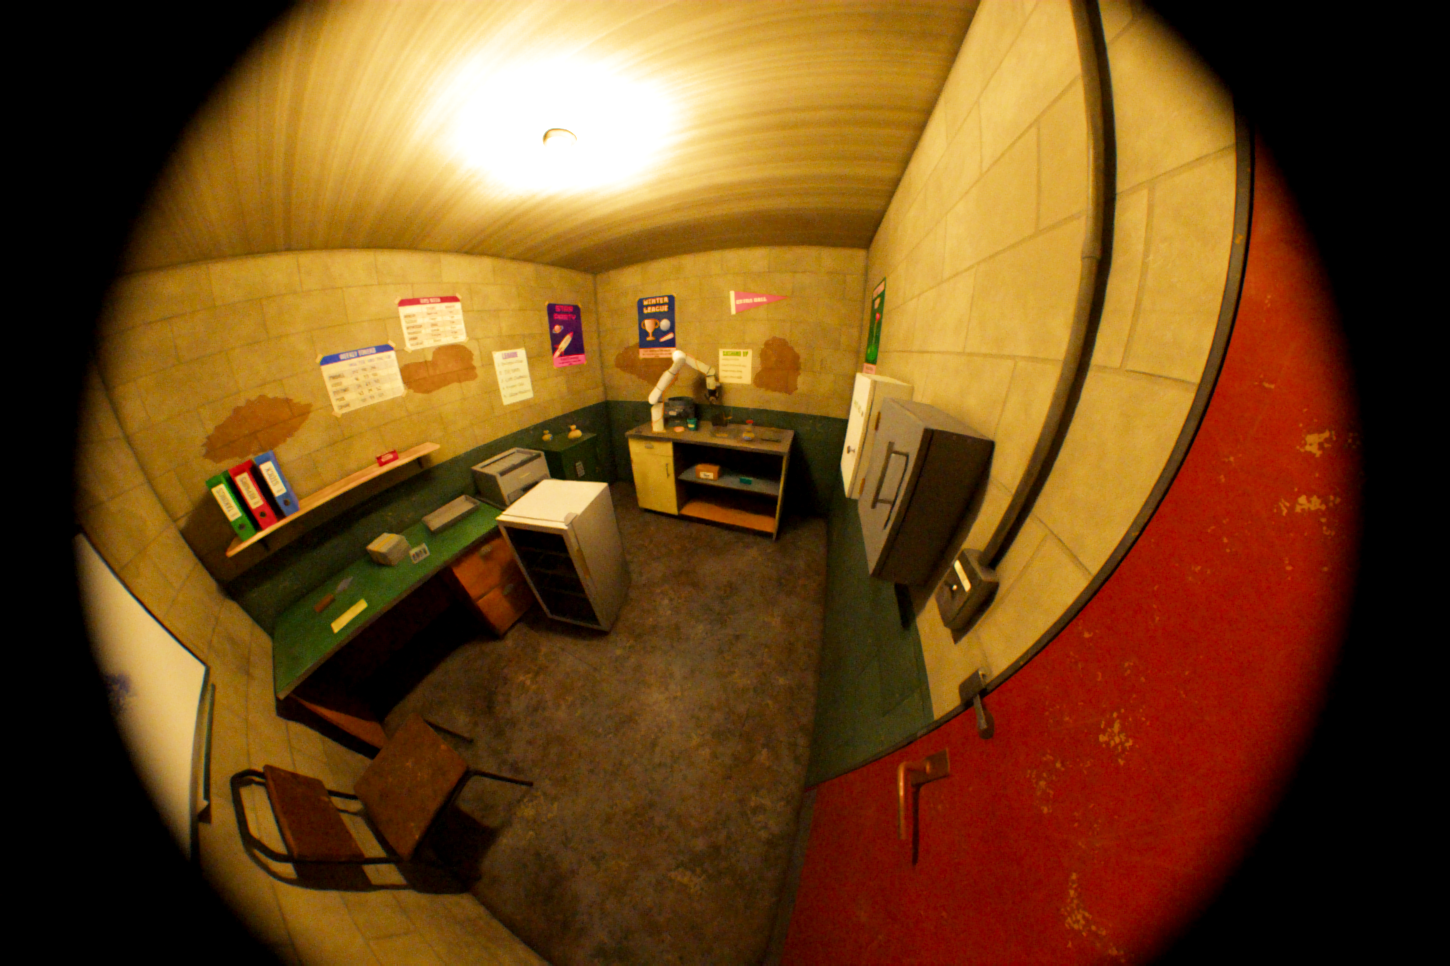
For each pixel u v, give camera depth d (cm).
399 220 56.2
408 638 116.1
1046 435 21.9
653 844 62.2
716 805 77.6
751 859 58.0
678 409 228.2
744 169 80.5
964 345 44.7
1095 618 12.9
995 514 33.2
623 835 63.9
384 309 82.4
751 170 81.0
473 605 125.1
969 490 40.2
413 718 57.3
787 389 225.3
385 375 94.3
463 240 97.2
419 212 58.5
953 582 36.9
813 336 197.6
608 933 30.2
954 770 22.7
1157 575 7.8
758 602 180.6
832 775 62.7
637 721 109.8
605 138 55.5
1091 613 13.5
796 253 170.2
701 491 296.9
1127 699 7.1
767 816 72.9
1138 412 10.5
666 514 273.1
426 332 109.9
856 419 101.4
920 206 57.1
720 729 108.3
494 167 53.7
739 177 86.9
